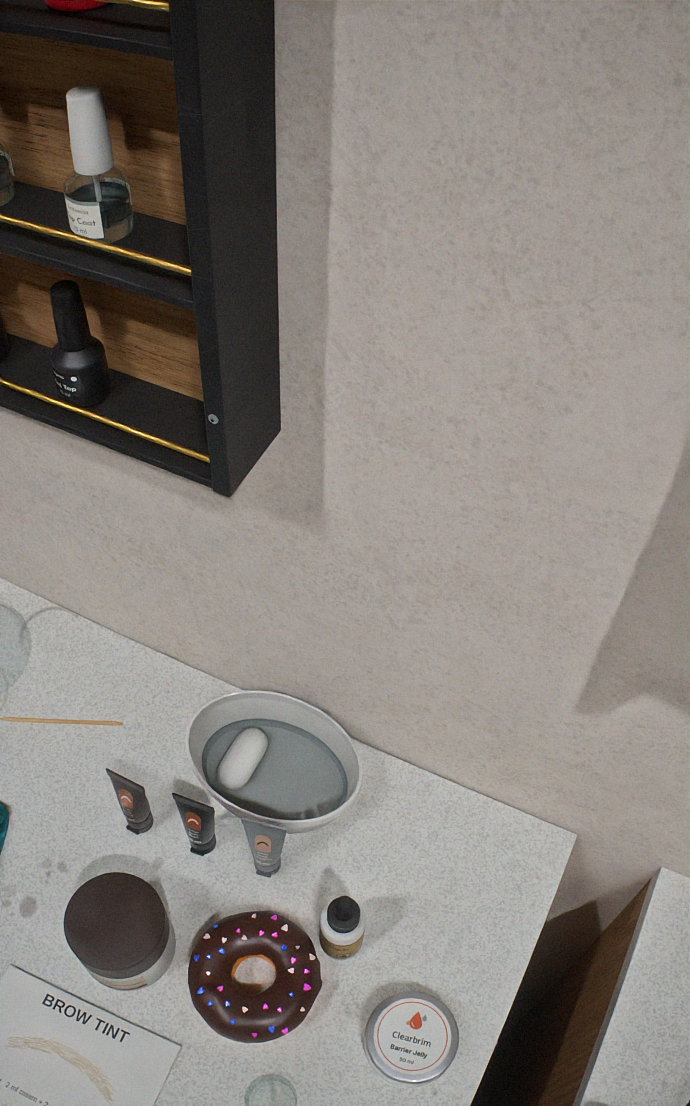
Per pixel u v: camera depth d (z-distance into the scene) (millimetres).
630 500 495
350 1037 675
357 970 707
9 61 448
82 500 744
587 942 950
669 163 355
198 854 753
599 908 876
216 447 512
